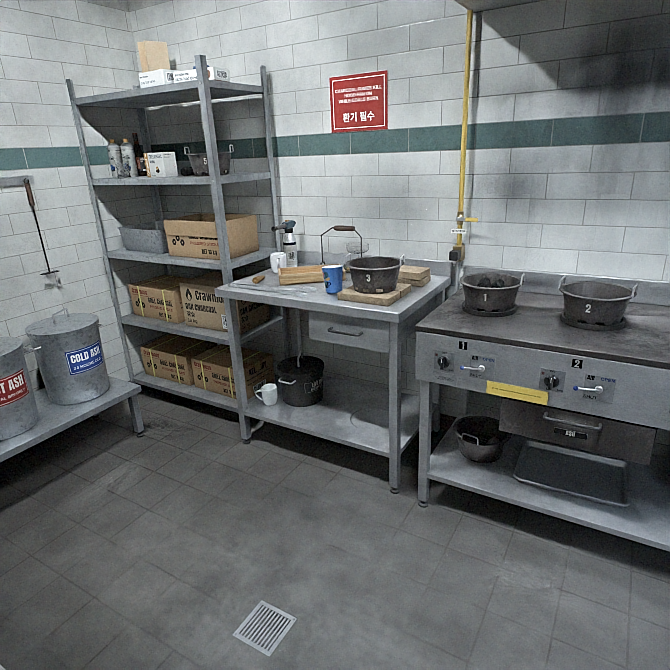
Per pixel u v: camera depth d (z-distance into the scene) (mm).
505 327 1720
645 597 1627
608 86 1774
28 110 2406
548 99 1885
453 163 2144
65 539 1993
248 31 2438
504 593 1665
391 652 1489
